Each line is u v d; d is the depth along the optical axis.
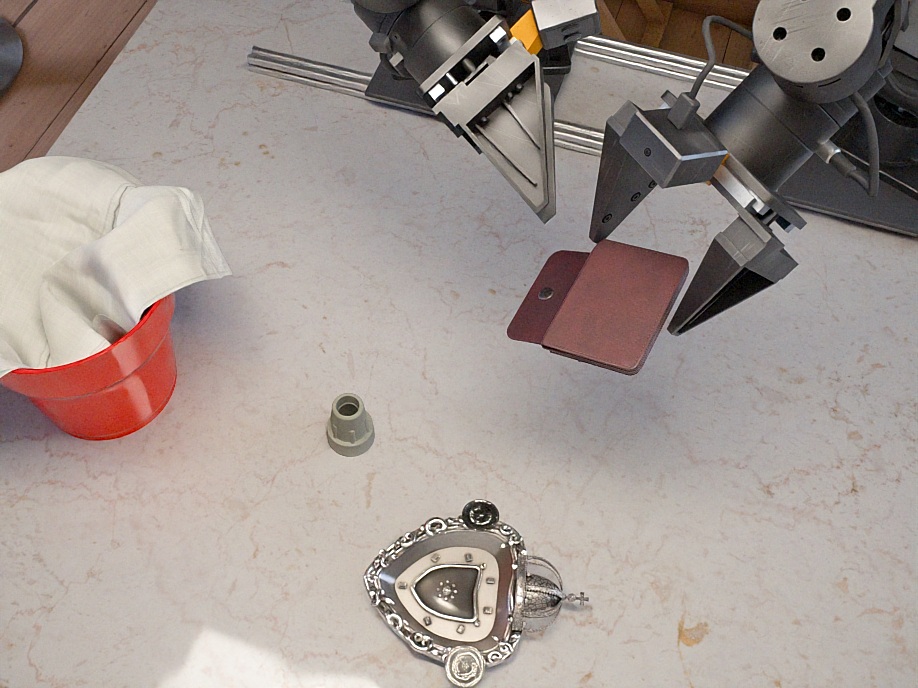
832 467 0.860
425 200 1.009
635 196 0.685
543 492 0.843
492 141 0.666
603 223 0.691
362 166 1.032
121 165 1.026
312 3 1.165
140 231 0.761
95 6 2.493
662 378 0.904
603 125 1.070
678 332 0.669
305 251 0.972
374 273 0.960
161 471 0.845
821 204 0.984
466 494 0.840
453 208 1.004
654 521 0.831
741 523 0.831
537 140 0.666
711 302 0.649
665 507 0.838
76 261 0.774
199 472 0.845
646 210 1.009
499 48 0.665
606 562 0.811
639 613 0.789
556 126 1.044
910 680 0.764
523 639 0.776
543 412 0.883
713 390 0.899
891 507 0.841
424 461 0.856
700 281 0.620
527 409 0.885
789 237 0.994
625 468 0.856
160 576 0.796
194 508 0.828
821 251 0.986
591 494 0.843
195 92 1.084
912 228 0.970
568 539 0.821
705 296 0.621
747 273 0.646
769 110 0.591
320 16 1.153
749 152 0.598
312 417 0.876
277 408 0.880
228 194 1.008
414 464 0.854
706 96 1.097
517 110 0.669
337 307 0.938
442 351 0.915
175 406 0.878
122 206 0.788
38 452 0.852
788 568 0.811
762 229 0.579
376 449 0.861
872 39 0.508
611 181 0.661
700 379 0.905
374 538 0.818
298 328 0.925
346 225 0.990
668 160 0.554
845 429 0.880
